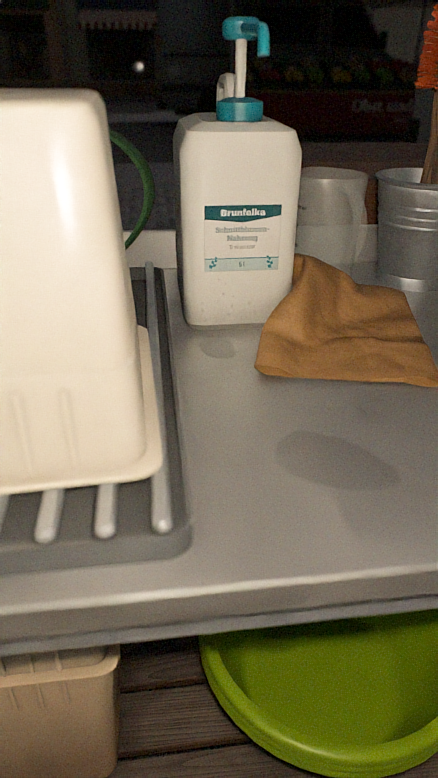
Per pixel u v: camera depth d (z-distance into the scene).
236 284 0.630
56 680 0.602
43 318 0.320
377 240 0.882
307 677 0.882
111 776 0.785
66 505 0.390
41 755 0.713
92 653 0.609
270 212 0.592
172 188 5.609
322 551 0.360
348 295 0.694
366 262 0.900
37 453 0.360
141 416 0.382
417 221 0.726
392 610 0.397
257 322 0.658
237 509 0.393
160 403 0.457
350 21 10.629
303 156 1.079
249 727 0.685
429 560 0.354
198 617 0.345
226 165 0.562
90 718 0.677
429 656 0.833
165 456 0.397
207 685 0.902
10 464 0.360
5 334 0.321
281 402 0.520
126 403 0.360
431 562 0.353
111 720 0.711
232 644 0.871
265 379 0.558
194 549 0.360
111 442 0.365
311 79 9.216
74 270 0.311
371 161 1.029
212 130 0.552
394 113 9.602
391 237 0.764
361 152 1.139
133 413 0.368
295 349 0.604
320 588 0.346
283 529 0.377
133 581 0.337
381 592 0.356
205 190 0.572
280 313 0.624
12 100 0.285
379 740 0.799
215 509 0.393
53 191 0.290
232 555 0.356
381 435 0.475
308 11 10.485
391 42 11.264
